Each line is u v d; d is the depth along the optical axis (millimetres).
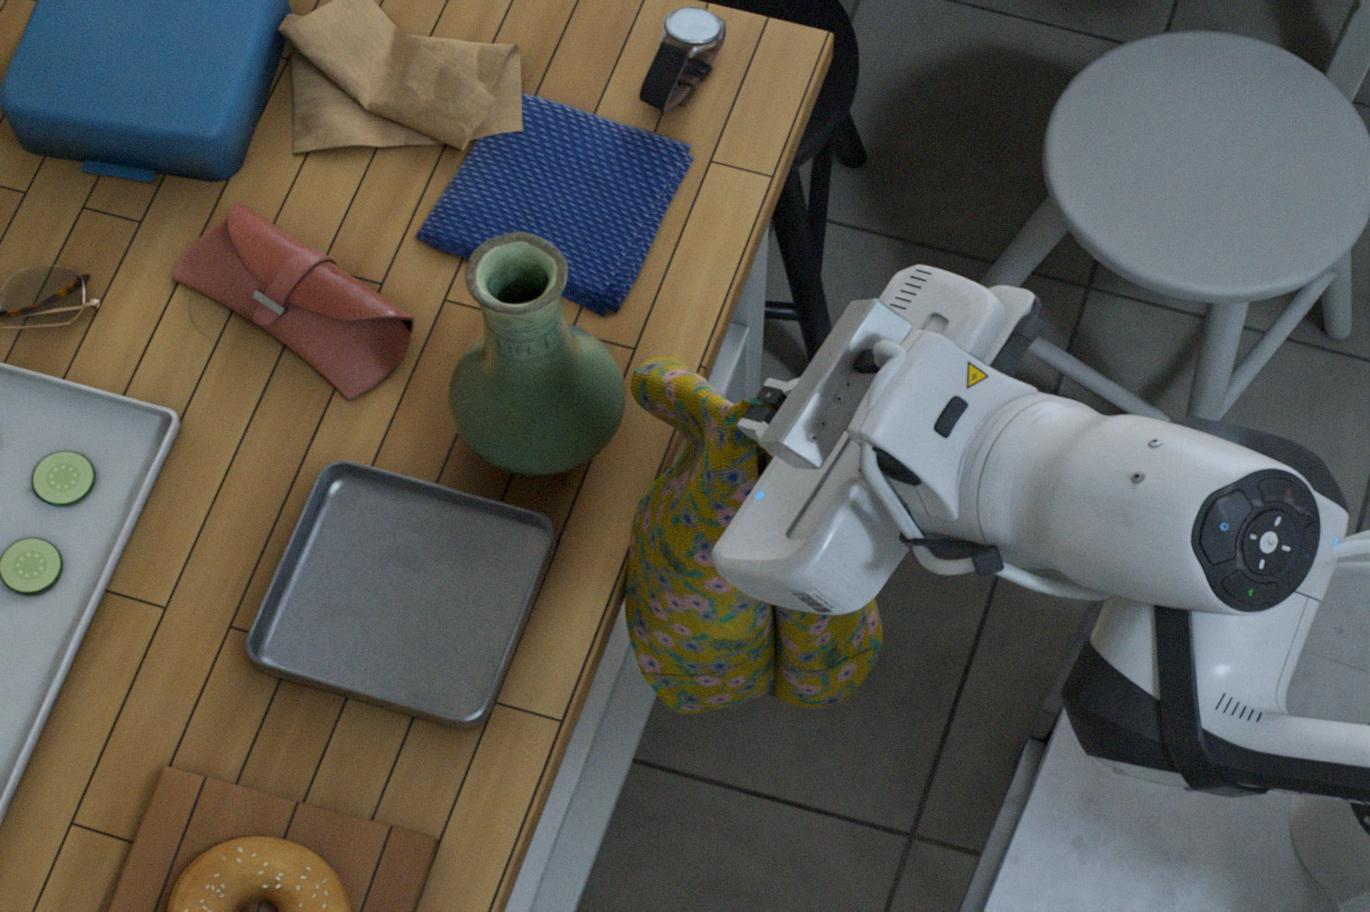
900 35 2722
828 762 2383
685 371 1419
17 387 1563
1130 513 1059
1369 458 2513
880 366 1144
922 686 2414
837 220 2626
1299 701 1628
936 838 2352
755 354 2105
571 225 1604
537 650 1493
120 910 1412
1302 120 2164
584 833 2133
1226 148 2154
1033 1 2741
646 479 1539
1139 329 2573
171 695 1481
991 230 2621
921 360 1119
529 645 1495
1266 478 1054
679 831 2355
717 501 1353
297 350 1565
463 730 1473
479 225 1601
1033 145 2664
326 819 1436
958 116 2679
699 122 1644
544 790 1463
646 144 1630
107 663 1490
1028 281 2596
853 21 2730
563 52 1667
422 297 1591
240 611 1504
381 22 1662
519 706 1479
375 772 1462
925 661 2425
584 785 2150
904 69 2704
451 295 1592
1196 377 2253
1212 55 2191
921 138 2668
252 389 1565
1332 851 1544
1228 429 1129
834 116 2164
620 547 1520
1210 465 1053
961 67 2705
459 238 1599
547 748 1468
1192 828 1593
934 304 1235
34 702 1476
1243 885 1577
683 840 2352
